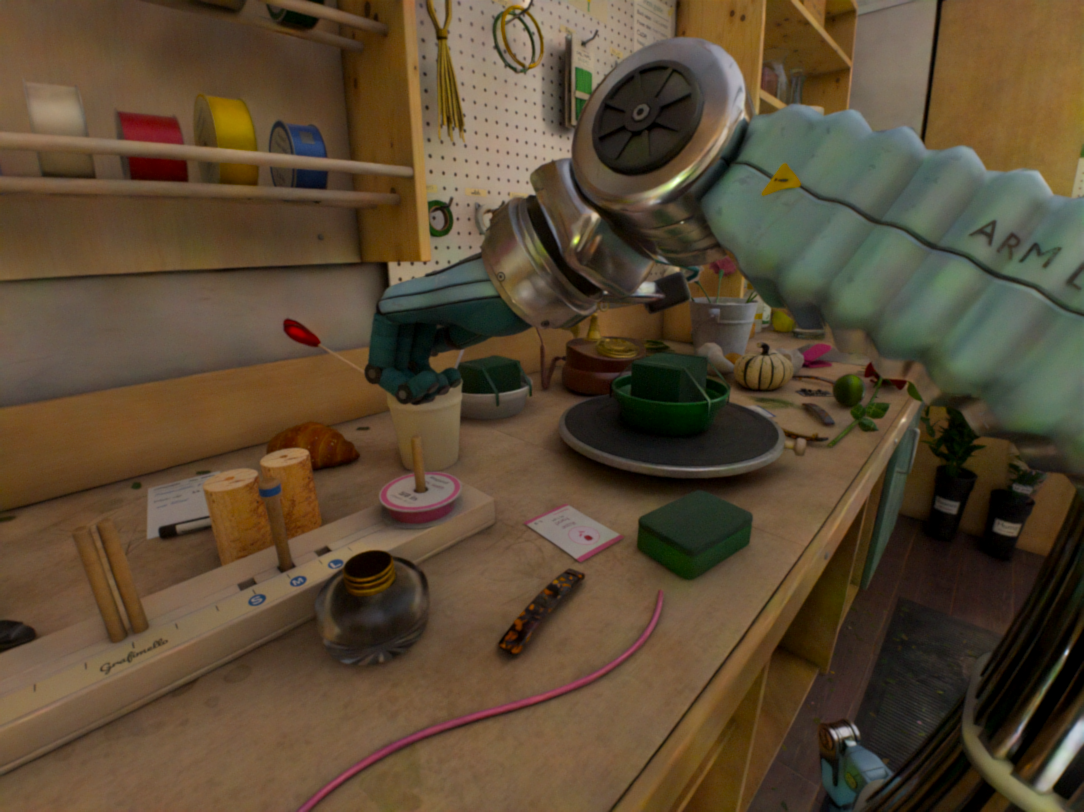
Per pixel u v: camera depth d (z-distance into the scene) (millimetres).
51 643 291
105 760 247
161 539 460
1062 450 103
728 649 324
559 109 978
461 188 849
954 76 1653
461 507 458
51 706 247
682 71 155
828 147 133
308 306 735
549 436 715
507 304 215
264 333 697
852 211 128
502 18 779
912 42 1702
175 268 590
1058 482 1676
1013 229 108
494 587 392
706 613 358
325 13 532
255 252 653
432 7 709
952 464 1805
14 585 387
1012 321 105
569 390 948
